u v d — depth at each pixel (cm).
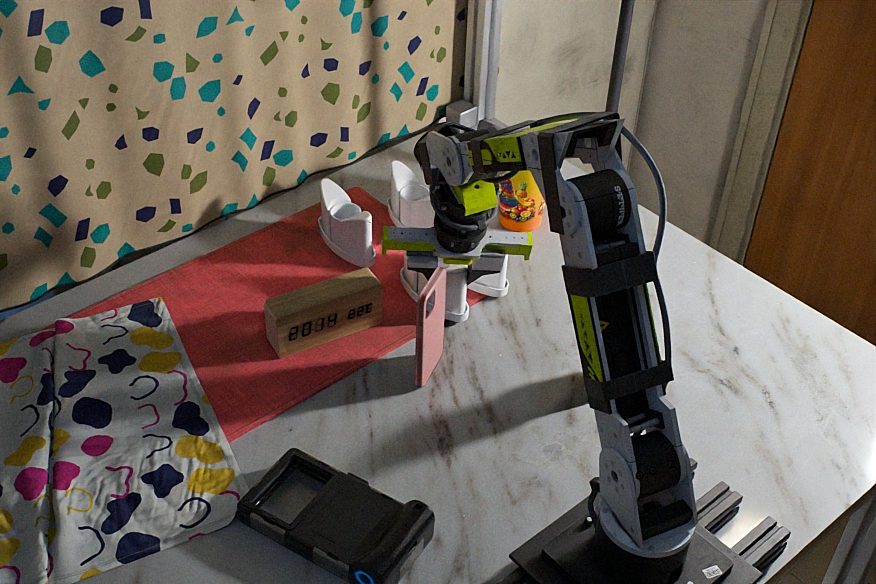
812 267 220.6
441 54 179.9
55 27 131.9
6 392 136.9
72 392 135.0
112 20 136.2
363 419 134.9
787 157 214.3
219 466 128.5
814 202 213.7
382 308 145.9
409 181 161.5
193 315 148.1
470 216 128.7
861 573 158.2
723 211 230.4
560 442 132.7
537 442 132.6
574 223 100.8
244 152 160.7
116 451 129.5
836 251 214.5
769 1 200.9
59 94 136.4
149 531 121.3
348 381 139.8
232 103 154.9
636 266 102.4
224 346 143.6
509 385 139.8
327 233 159.3
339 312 142.4
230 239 161.6
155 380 138.5
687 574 112.5
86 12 133.9
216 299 150.7
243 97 155.4
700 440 133.4
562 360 143.5
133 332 145.1
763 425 135.4
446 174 125.4
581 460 130.6
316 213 166.2
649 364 106.4
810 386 140.8
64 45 134.0
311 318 140.5
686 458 106.3
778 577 120.9
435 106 185.1
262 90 158.1
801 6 197.0
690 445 132.7
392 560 114.2
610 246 103.3
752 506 125.8
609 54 221.9
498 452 131.2
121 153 147.9
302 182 172.7
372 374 140.8
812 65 201.5
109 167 148.1
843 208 209.1
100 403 134.4
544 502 125.7
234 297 151.1
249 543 120.5
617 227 103.2
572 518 119.5
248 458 129.7
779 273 228.0
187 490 125.8
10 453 129.1
